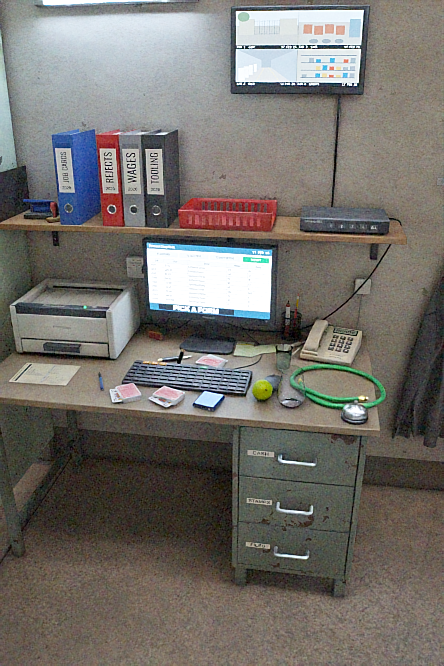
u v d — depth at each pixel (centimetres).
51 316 210.5
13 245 231.6
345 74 192.4
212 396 186.9
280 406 184.2
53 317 210.5
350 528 191.5
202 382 195.5
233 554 204.4
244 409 182.6
